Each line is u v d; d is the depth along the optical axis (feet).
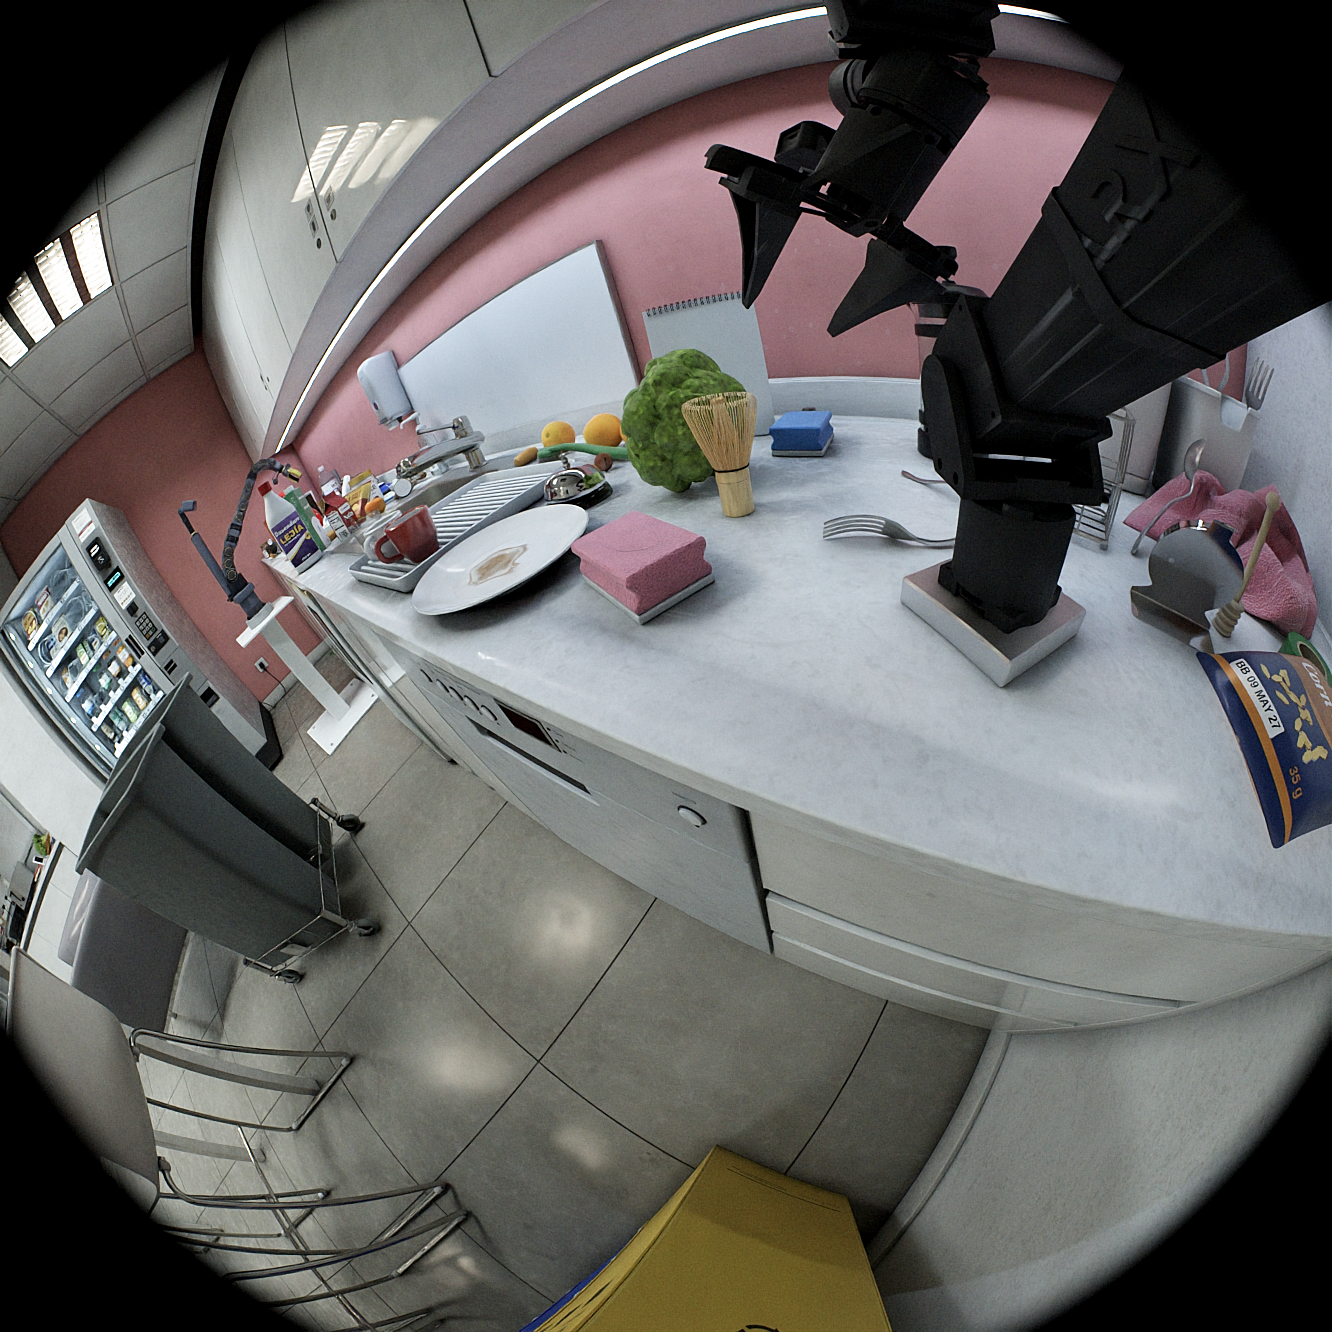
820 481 1.220
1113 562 0.658
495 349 2.444
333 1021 2.431
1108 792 0.369
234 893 2.022
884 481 1.143
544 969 2.825
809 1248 0.556
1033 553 0.457
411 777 4.729
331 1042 2.249
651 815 1.125
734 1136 1.646
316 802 3.769
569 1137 1.748
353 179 0.704
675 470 1.253
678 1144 1.656
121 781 1.516
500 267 1.918
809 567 0.888
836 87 0.223
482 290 2.114
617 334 2.001
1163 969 0.339
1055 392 0.275
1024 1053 1.179
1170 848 0.269
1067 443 0.384
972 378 0.387
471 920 3.234
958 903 0.602
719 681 0.710
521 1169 1.515
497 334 2.330
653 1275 0.350
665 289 1.708
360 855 3.966
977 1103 1.188
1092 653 0.525
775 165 0.349
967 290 0.733
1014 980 0.766
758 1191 1.083
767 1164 1.433
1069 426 0.321
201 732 2.327
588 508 1.484
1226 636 0.394
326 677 7.476
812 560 0.906
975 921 0.618
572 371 2.338
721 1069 2.049
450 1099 1.961
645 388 1.126
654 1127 1.778
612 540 0.933
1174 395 0.548
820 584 0.836
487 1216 1.121
